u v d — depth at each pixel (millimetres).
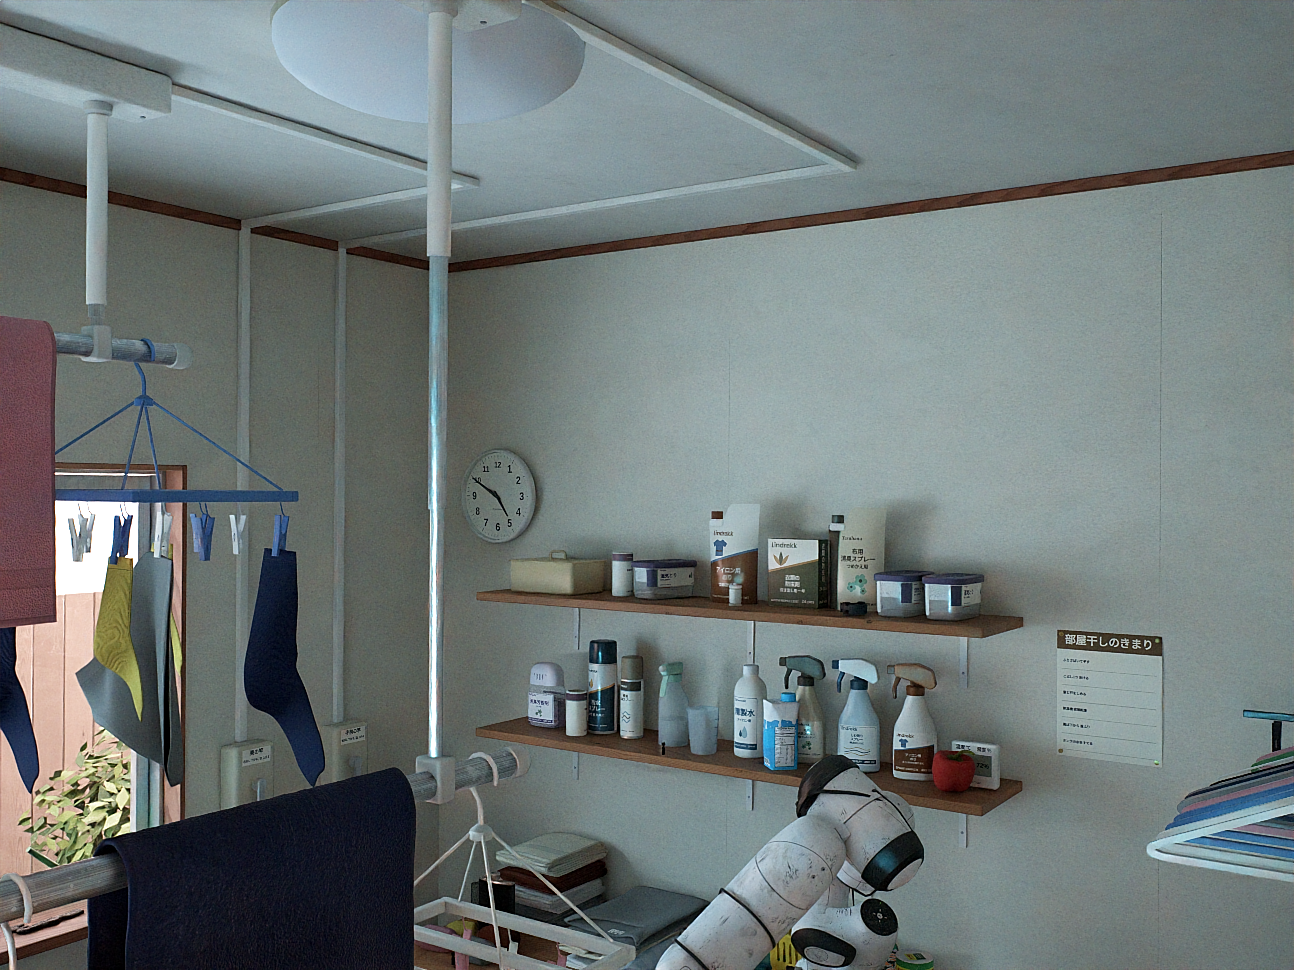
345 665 3009
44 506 1637
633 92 1844
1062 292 2363
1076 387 2347
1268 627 2159
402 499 3165
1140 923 2276
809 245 2669
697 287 2830
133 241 2534
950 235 2490
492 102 1611
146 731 1765
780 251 2709
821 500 2649
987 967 2438
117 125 2029
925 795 2280
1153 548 2267
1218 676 2204
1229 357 2197
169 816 2644
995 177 2331
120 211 2510
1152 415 2270
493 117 1690
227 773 2687
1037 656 2386
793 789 2684
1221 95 1841
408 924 1282
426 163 2255
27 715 1736
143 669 1772
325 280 2953
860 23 1565
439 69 1345
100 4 1519
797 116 1957
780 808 2701
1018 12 1526
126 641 1590
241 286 2738
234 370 2740
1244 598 2181
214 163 2265
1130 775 2288
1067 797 2353
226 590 2724
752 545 2629
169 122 2011
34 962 2367
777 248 2713
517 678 3129
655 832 2887
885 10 1522
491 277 3186
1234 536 2190
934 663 2504
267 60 1715
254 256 2783
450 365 3266
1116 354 2306
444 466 1351
